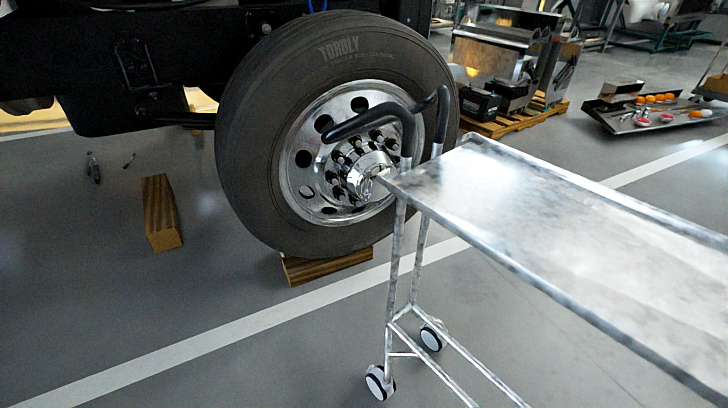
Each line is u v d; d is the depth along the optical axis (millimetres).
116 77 1418
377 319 1499
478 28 3084
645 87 4061
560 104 3299
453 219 633
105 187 2279
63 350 1368
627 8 6984
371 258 1778
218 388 1259
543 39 2809
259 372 1308
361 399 1234
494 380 1026
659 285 514
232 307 1540
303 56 1033
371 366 1242
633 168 2557
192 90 3794
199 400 1225
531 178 749
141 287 1623
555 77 2960
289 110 1101
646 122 2885
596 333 1457
